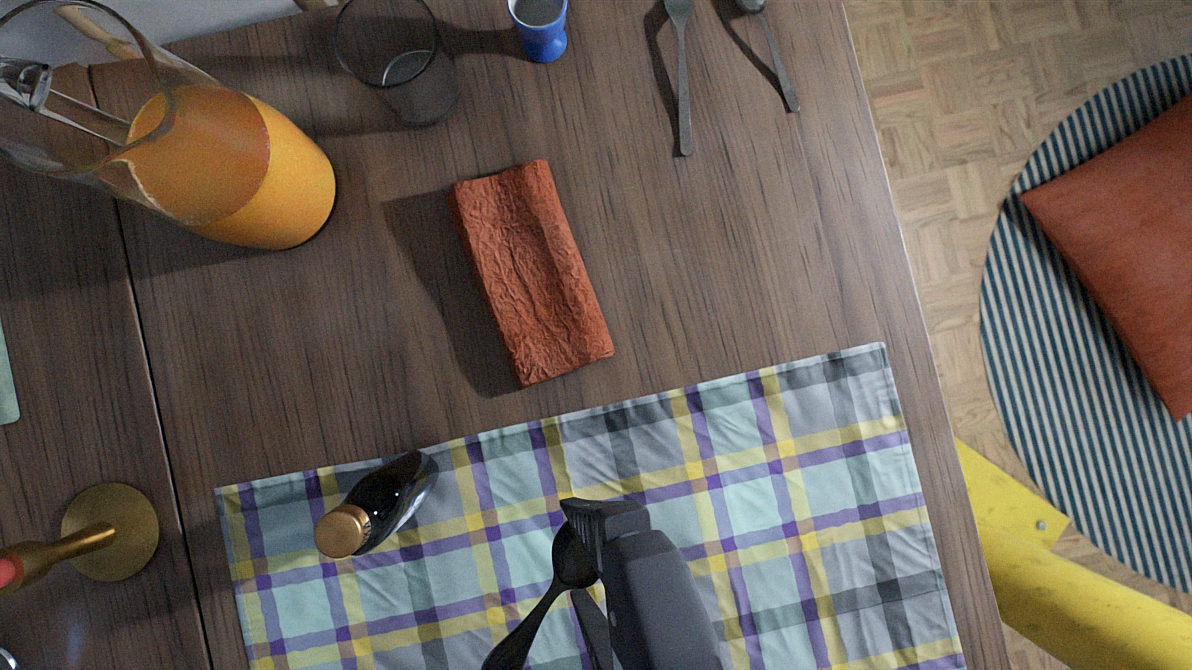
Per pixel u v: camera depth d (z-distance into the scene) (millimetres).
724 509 505
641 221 515
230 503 506
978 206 1271
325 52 521
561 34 514
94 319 513
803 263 514
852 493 505
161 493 507
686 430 508
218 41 522
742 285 513
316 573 503
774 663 500
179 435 509
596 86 520
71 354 512
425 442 509
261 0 1076
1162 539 1238
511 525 505
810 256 514
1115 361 1252
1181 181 1111
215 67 521
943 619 501
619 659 234
